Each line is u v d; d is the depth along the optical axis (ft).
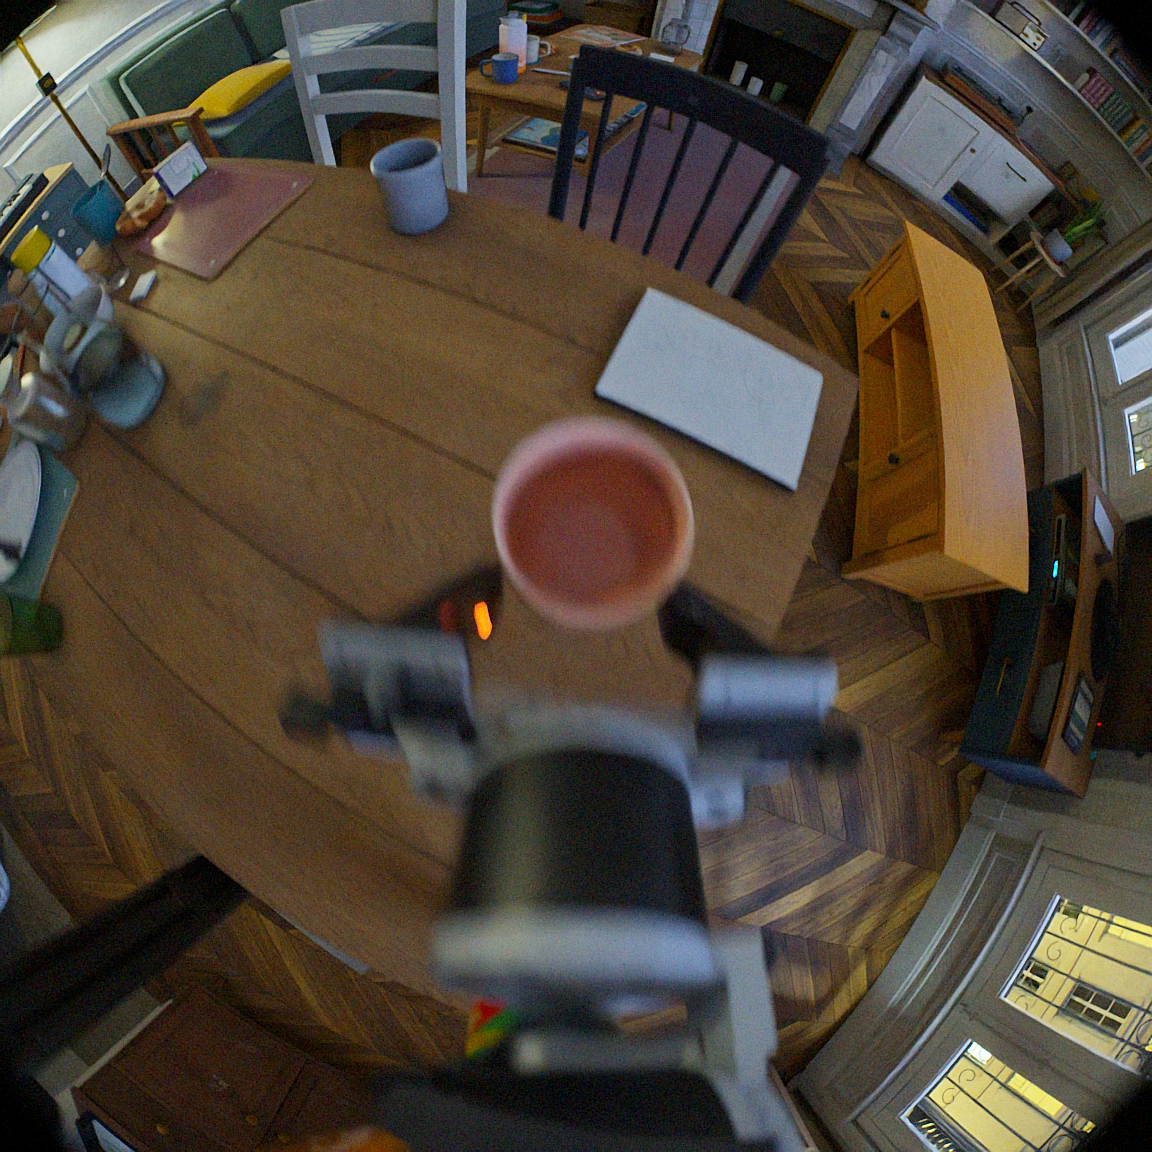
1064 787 2.393
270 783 1.181
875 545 3.558
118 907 0.680
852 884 3.601
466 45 4.501
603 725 0.336
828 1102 2.480
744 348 1.459
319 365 1.380
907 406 3.499
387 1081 0.268
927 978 2.865
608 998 0.251
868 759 3.798
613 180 4.554
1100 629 2.532
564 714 0.362
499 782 0.309
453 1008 3.162
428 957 1.136
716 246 4.485
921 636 4.017
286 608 1.264
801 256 4.620
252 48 2.770
